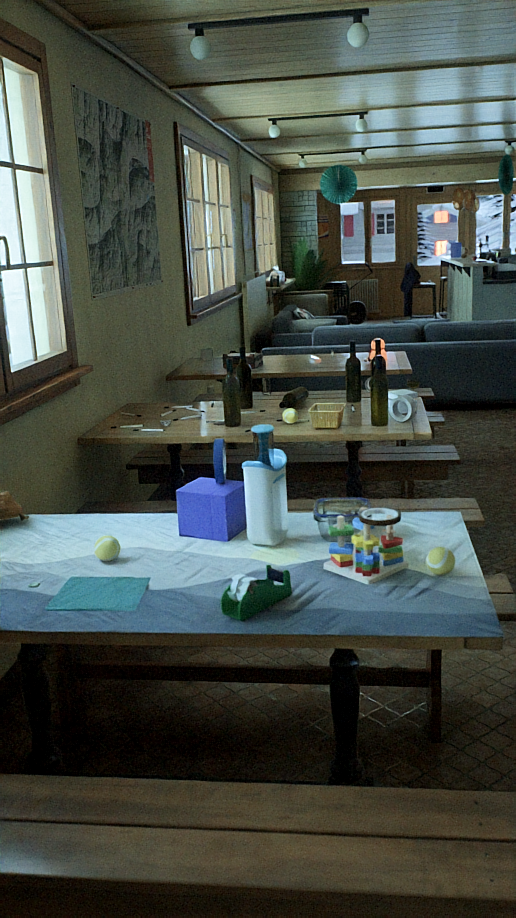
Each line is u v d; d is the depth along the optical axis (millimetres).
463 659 3021
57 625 1777
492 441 6073
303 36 4176
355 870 1446
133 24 3743
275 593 1820
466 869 1436
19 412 2996
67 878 1466
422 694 2807
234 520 2242
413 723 2646
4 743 2647
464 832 1524
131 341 4530
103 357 4046
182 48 4306
